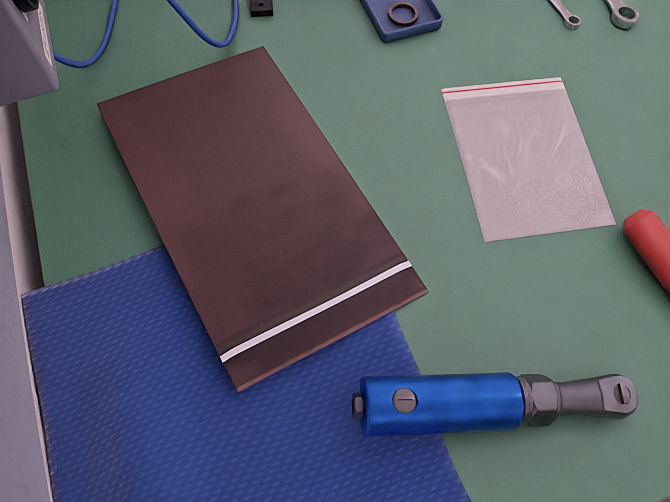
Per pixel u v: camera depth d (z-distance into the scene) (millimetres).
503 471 425
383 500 415
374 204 516
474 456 429
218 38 593
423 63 583
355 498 416
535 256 497
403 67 581
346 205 511
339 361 457
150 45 588
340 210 508
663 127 556
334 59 583
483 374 419
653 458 429
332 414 440
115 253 493
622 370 457
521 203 518
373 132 547
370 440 432
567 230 507
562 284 487
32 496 292
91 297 475
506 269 492
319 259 484
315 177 521
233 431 433
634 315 476
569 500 417
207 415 438
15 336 336
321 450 429
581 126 555
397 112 557
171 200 497
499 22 609
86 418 433
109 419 429
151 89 550
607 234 507
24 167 587
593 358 461
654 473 425
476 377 413
